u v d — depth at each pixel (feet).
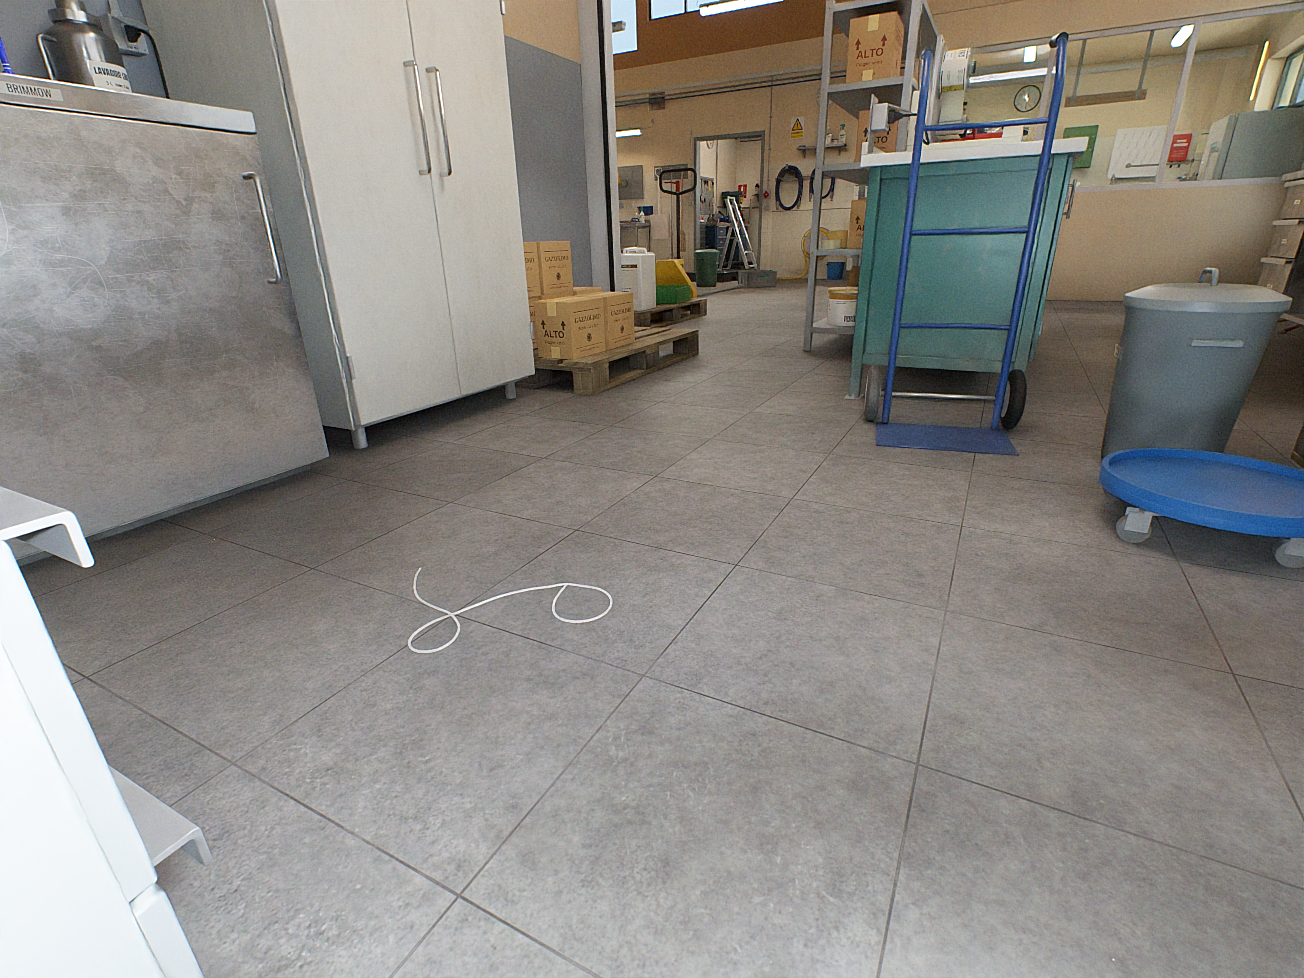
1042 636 3.466
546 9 10.798
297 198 5.905
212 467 5.309
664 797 2.522
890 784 2.557
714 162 42.596
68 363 4.376
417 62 6.526
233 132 5.135
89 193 4.333
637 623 3.672
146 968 0.729
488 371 8.159
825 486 5.612
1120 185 18.587
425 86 6.656
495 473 6.125
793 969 1.920
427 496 5.604
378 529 4.974
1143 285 19.026
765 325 15.938
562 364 9.272
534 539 4.743
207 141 4.904
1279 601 3.735
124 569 4.443
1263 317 4.940
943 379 9.598
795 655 3.358
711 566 4.290
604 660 3.355
